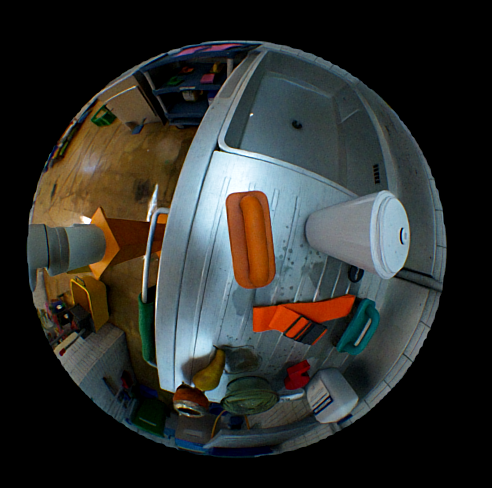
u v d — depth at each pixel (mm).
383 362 204
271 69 437
